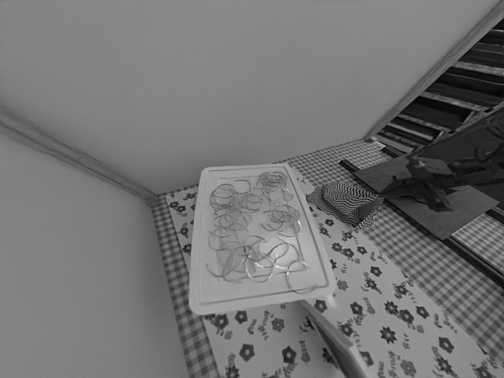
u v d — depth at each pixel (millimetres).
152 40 206
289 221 327
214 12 205
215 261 285
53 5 157
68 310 181
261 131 458
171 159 418
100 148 313
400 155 705
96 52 197
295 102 407
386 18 301
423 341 338
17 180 202
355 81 423
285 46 276
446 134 1167
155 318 292
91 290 215
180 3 188
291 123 479
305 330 341
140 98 261
